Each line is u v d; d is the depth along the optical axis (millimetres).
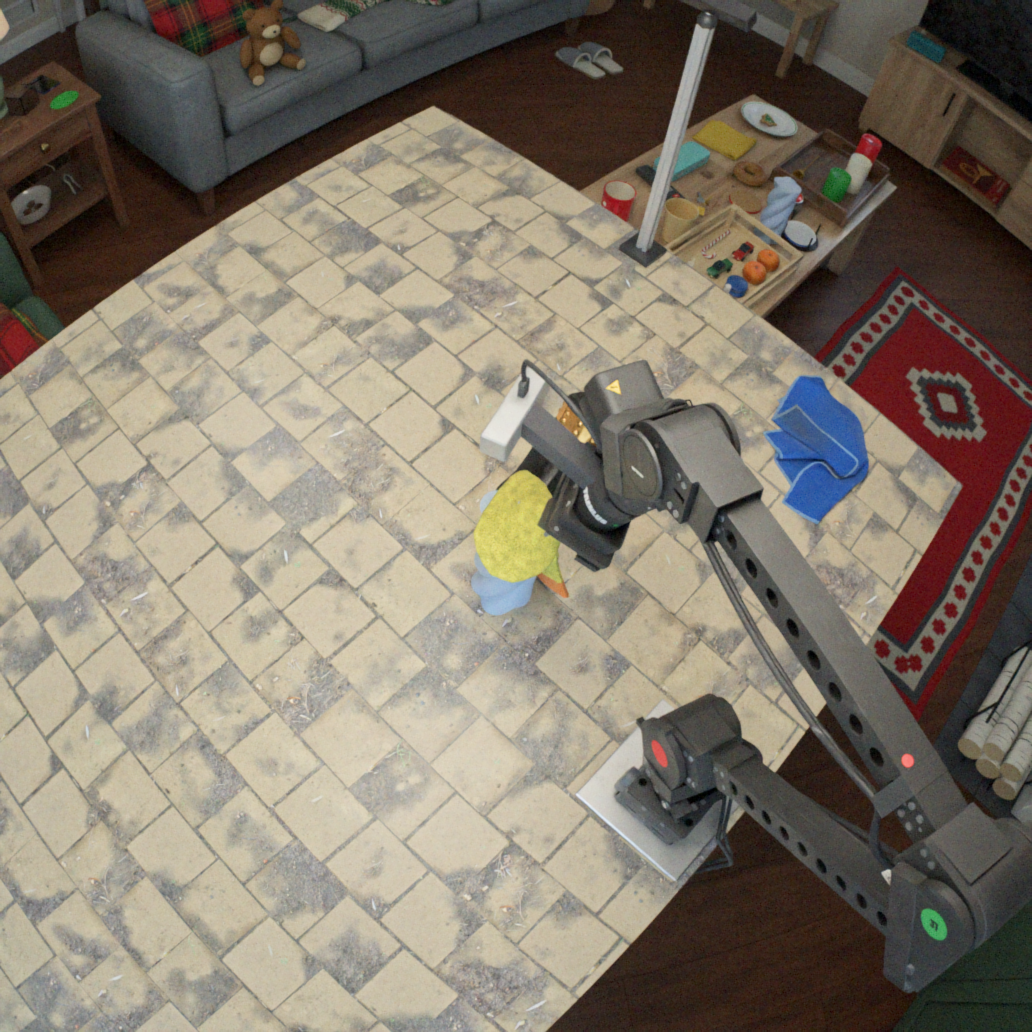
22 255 2191
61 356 1131
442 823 882
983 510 2239
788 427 1165
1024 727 1763
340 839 861
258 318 1188
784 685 533
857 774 484
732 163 2217
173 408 1102
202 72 2010
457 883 851
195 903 805
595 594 1028
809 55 3378
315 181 1346
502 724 942
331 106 2551
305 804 876
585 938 831
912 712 1920
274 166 2663
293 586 997
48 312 1775
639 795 841
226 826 852
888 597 1062
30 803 827
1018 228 2859
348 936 810
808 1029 1532
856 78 3335
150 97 2107
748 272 1928
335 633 975
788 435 1168
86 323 1164
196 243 1257
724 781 713
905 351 2508
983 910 377
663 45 3322
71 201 2324
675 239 1911
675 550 1066
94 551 990
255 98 2239
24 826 813
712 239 2023
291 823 864
